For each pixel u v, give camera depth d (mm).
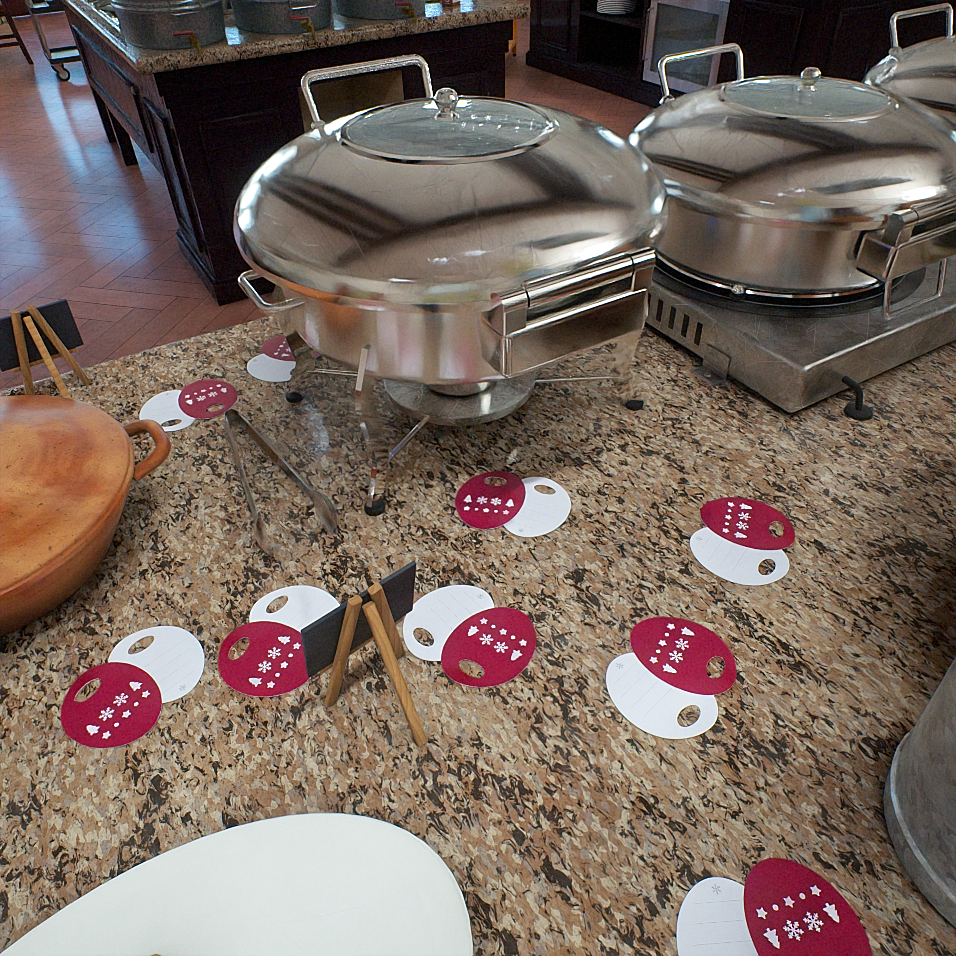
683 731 564
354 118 717
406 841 492
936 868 452
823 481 773
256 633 645
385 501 771
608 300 624
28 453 665
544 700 589
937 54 1085
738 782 534
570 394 906
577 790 533
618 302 628
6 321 843
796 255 857
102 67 3789
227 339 1032
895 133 822
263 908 475
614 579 681
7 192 4168
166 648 637
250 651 631
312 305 674
